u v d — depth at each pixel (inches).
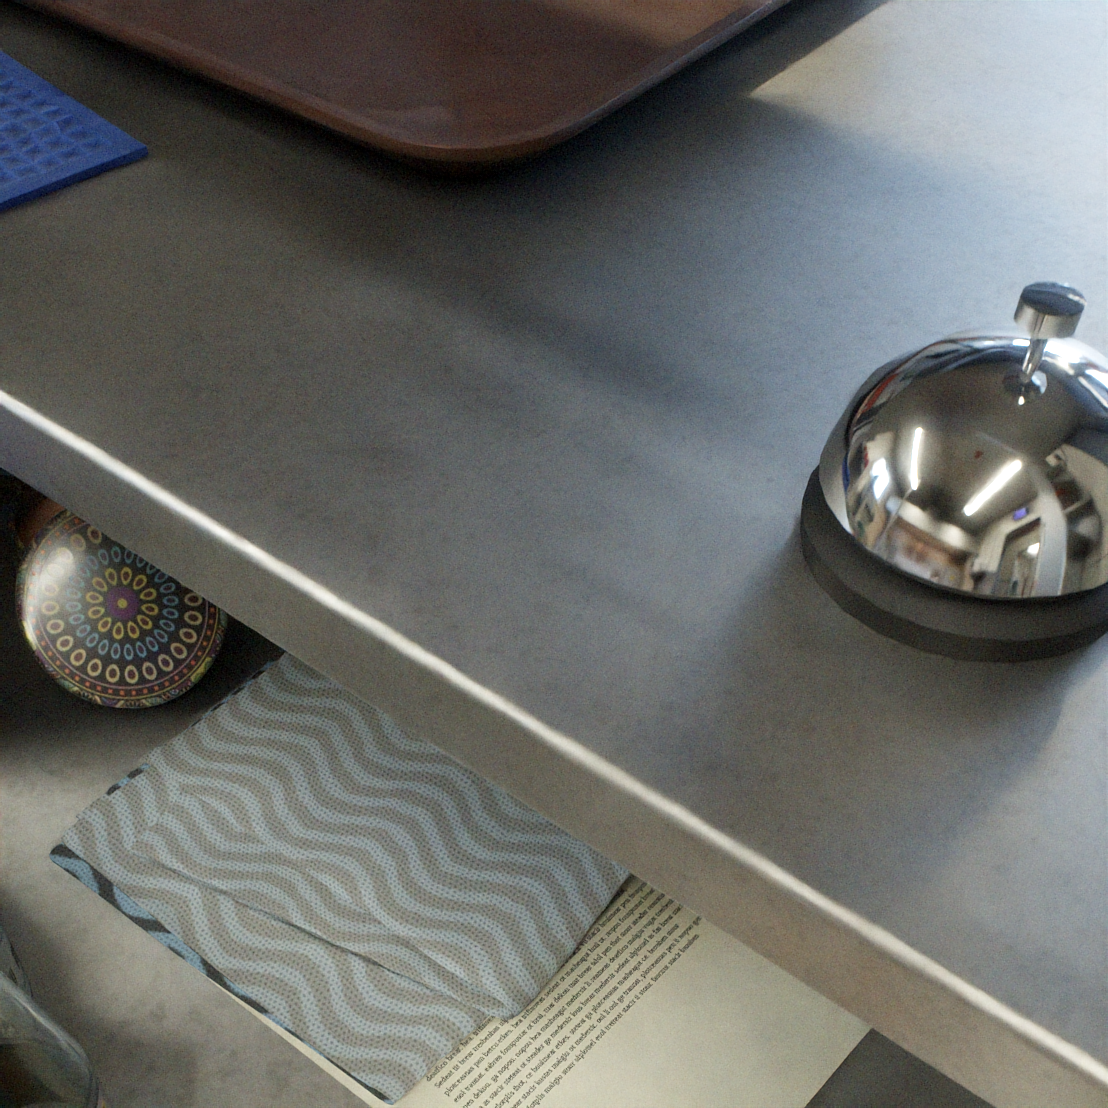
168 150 18.18
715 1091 18.51
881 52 19.91
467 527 13.98
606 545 13.84
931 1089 18.57
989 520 12.00
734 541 13.89
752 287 16.47
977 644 12.74
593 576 13.58
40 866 20.56
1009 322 16.10
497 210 17.40
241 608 14.56
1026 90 19.30
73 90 19.08
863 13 20.62
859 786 12.08
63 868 20.49
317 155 18.14
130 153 17.92
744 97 19.12
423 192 17.63
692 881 12.34
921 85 19.36
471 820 20.65
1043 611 12.68
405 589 13.46
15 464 15.89
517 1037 18.96
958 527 12.12
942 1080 18.64
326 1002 19.08
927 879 11.51
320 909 19.67
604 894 19.51
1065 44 20.10
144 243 16.91
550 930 19.25
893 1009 11.61
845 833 11.78
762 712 12.57
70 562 21.35
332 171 17.91
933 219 17.36
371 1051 18.63
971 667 12.92
